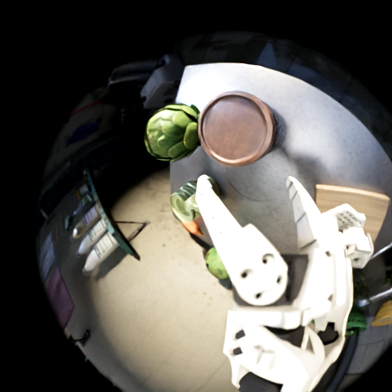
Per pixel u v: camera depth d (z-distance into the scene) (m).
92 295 0.231
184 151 0.163
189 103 0.173
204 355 0.293
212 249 0.345
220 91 0.135
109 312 0.242
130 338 0.225
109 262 0.353
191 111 0.121
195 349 0.301
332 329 0.091
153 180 0.674
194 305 0.408
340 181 0.144
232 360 0.050
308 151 0.149
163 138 0.125
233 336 0.060
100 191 0.489
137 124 1.210
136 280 0.375
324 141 0.122
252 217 0.311
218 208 0.071
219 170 0.270
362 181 0.114
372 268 0.165
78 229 0.252
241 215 0.327
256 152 0.107
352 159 0.108
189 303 0.407
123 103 0.768
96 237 0.298
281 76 0.074
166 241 0.512
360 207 0.129
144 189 0.616
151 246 0.475
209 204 0.073
